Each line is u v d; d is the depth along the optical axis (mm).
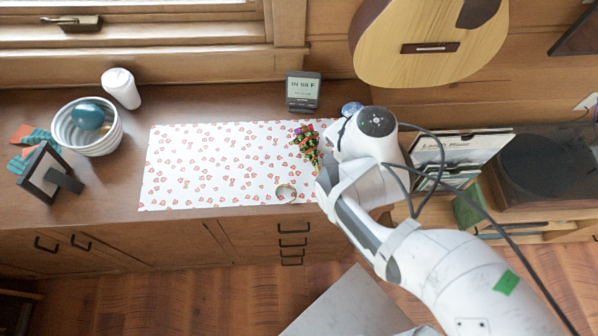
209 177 1008
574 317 1712
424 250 424
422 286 419
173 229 1114
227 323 1668
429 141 1109
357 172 576
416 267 423
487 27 823
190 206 966
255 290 1739
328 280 1767
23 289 1726
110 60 1033
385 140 566
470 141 1126
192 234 1180
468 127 1549
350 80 1187
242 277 1766
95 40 986
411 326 1000
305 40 1028
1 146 1044
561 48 1012
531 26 1042
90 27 978
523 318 332
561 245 1874
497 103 1390
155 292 1727
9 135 1062
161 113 1110
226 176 1010
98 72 1075
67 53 990
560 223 1594
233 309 1697
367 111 584
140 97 1138
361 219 506
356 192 572
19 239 1104
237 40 1014
